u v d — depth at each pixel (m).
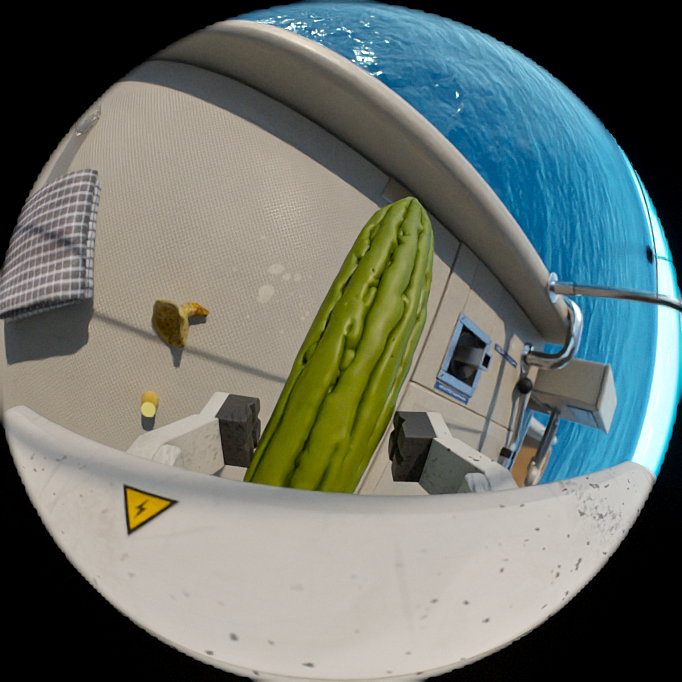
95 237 0.252
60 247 0.195
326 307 0.103
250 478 0.088
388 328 0.095
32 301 0.179
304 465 0.081
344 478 0.082
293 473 0.082
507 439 0.734
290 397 0.091
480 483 0.064
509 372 0.682
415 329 0.105
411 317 0.101
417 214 0.125
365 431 0.087
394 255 0.107
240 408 0.089
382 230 0.114
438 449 0.082
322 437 0.083
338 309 0.098
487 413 0.656
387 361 0.093
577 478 0.052
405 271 0.104
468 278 0.561
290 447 0.083
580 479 0.052
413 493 0.568
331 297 0.105
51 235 0.184
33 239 0.168
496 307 0.619
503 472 0.067
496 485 0.063
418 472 0.089
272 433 0.091
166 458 0.061
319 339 0.099
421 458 0.087
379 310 0.096
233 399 0.093
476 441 0.649
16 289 0.163
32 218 0.159
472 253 0.560
